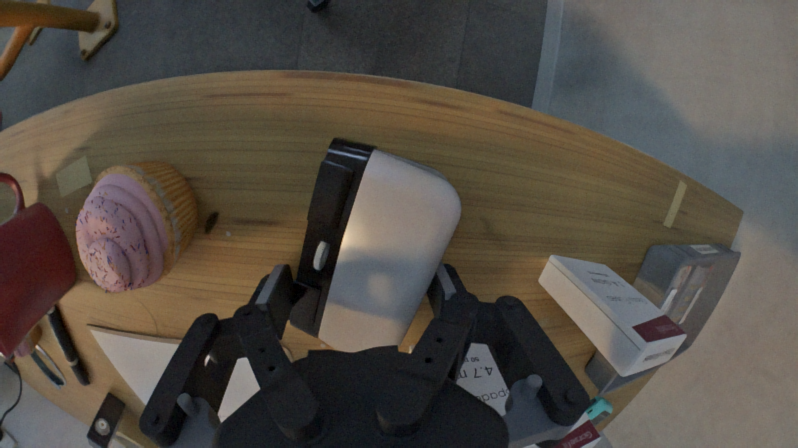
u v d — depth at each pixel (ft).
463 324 0.316
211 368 0.289
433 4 2.174
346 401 0.219
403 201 0.355
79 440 0.545
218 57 1.992
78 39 1.124
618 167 0.505
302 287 0.431
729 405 0.653
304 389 0.199
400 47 2.337
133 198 0.249
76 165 0.276
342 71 2.349
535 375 0.240
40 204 0.252
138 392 0.550
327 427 0.190
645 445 1.111
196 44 1.855
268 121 0.362
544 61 2.489
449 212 0.344
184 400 0.181
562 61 2.252
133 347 0.471
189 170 0.361
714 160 0.948
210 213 0.400
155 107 0.300
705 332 0.955
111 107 0.267
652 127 1.383
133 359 0.488
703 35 0.793
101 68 1.505
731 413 0.619
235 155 0.371
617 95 1.657
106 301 0.413
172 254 0.314
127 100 0.275
